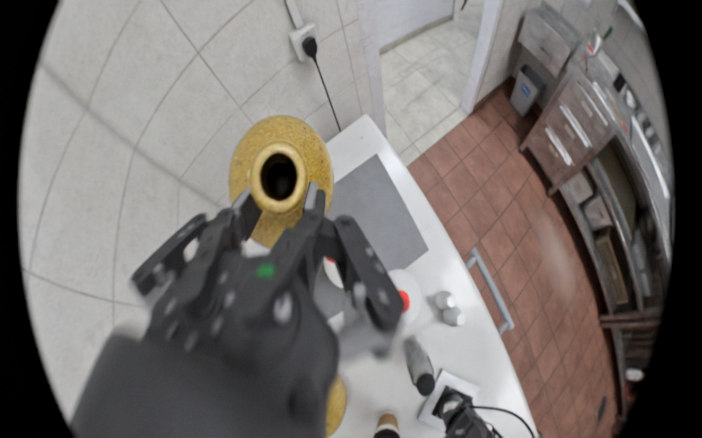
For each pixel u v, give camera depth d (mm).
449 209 1306
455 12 2024
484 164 1321
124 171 278
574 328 664
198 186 583
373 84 746
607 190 454
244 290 53
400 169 562
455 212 1287
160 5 188
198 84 378
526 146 1239
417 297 276
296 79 554
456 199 1312
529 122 1285
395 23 1758
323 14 444
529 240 1040
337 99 701
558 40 554
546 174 1109
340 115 768
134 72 227
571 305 736
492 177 1271
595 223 627
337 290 503
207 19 288
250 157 162
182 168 495
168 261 68
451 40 1837
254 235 188
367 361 426
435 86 1670
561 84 601
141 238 292
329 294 505
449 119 1523
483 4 1998
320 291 514
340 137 653
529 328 857
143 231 305
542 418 543
